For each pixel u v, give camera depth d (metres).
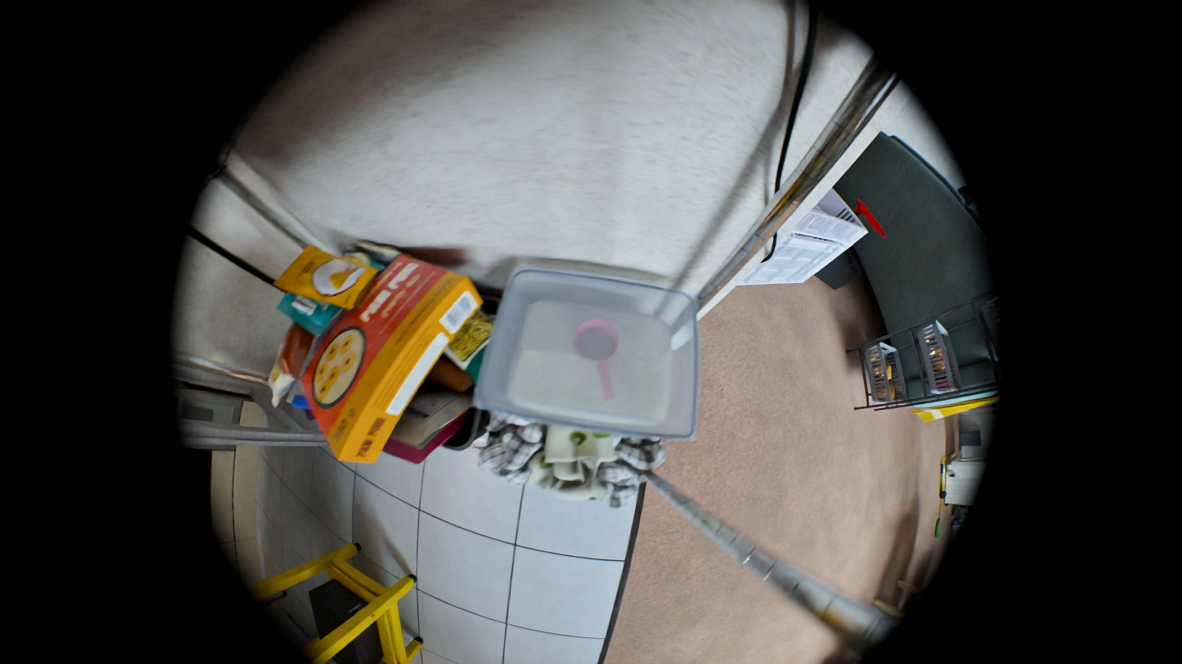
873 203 0.516
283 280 0.160
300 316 0.195
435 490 0.502
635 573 0.439
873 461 0.486
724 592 0.394
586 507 0.508
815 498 0.474
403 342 0.220
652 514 0.500
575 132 0.157
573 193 0.232
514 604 0.394
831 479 0.490
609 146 0.168
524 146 0.174
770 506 0.484
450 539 0.455
